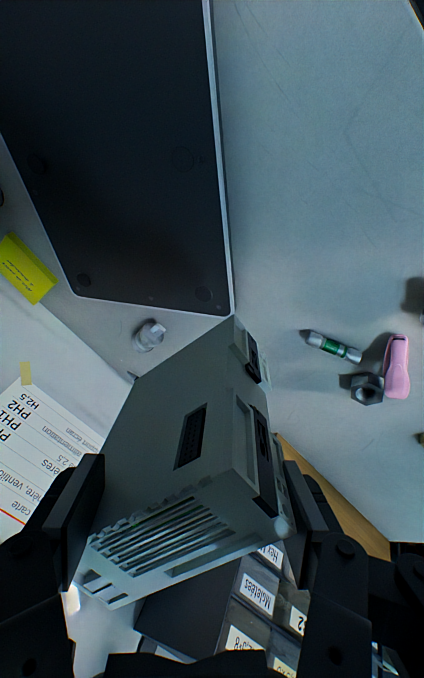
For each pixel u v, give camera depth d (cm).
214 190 24.4
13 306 43.7
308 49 19.3
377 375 32.1
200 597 34.1
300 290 29.4
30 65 23.4
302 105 21.0
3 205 36.5
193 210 26.0
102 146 25.3
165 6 18.7
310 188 23.9
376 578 8.5
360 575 8.0
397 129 20.0
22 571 7.4
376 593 8.1
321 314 30.2
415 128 19.7
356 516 48.1
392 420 35.1
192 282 30.8
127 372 47.3
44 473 38.3
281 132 22.3
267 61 20.3
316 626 6.3
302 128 21.8
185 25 18.9
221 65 21.3
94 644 35.4
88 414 44.7
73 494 9.9
